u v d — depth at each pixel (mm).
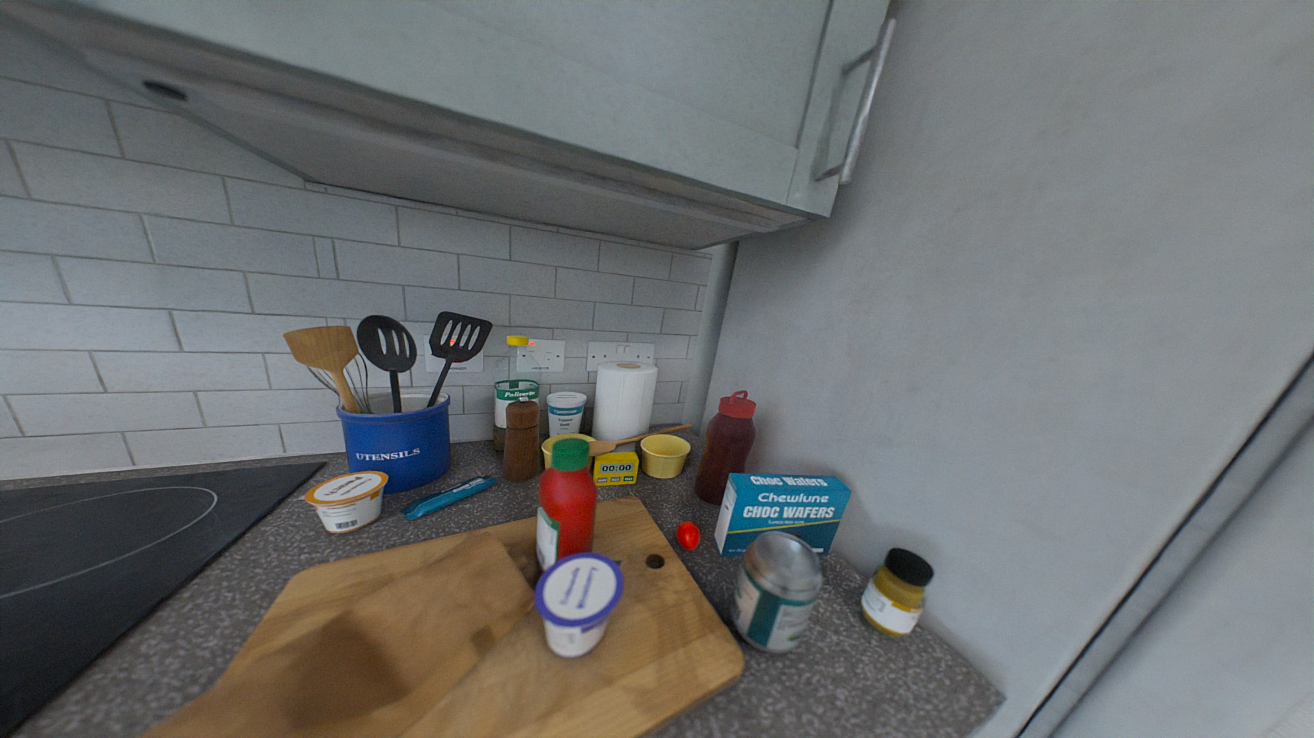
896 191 375
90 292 379
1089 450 244
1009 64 289
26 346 374
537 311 583
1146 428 222
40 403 392
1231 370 195
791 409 514
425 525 387
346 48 191
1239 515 195
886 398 380
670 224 472
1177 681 209
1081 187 250
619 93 253
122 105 347
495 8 216
